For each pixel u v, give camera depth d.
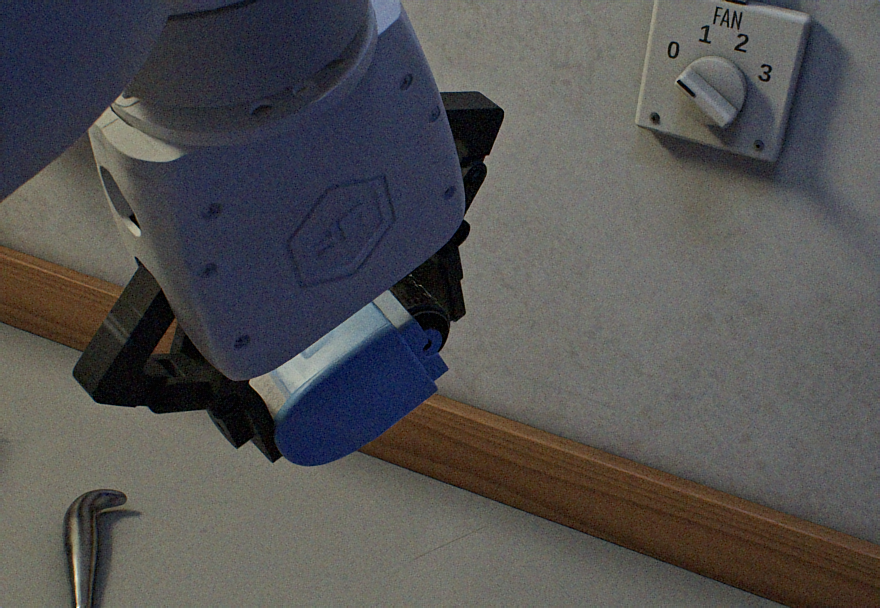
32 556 0.781
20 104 0.171
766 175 0.682
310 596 0.780
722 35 0.638
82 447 0.873
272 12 0.272
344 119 0.326
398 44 0.328
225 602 0.768
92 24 0.173
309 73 0.292
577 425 0.829
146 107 0.301
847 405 0.739
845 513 0.782
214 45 0.273
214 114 0.299
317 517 0.841
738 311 0.735
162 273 0.332
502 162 0.744
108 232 0.907
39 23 0.165
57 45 0.170
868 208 0.669
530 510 0.866
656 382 0.785
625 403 0.804
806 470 0.776
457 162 0.381
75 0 0.168
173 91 0.284
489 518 0.860
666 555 0.838
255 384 0.428
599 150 0.714
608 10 0.667
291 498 0.854
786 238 0.697
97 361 0.353
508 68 0.709
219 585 0.779
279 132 0.300
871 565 0.775
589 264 0.758
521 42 0.697
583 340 0.790
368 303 0.387
